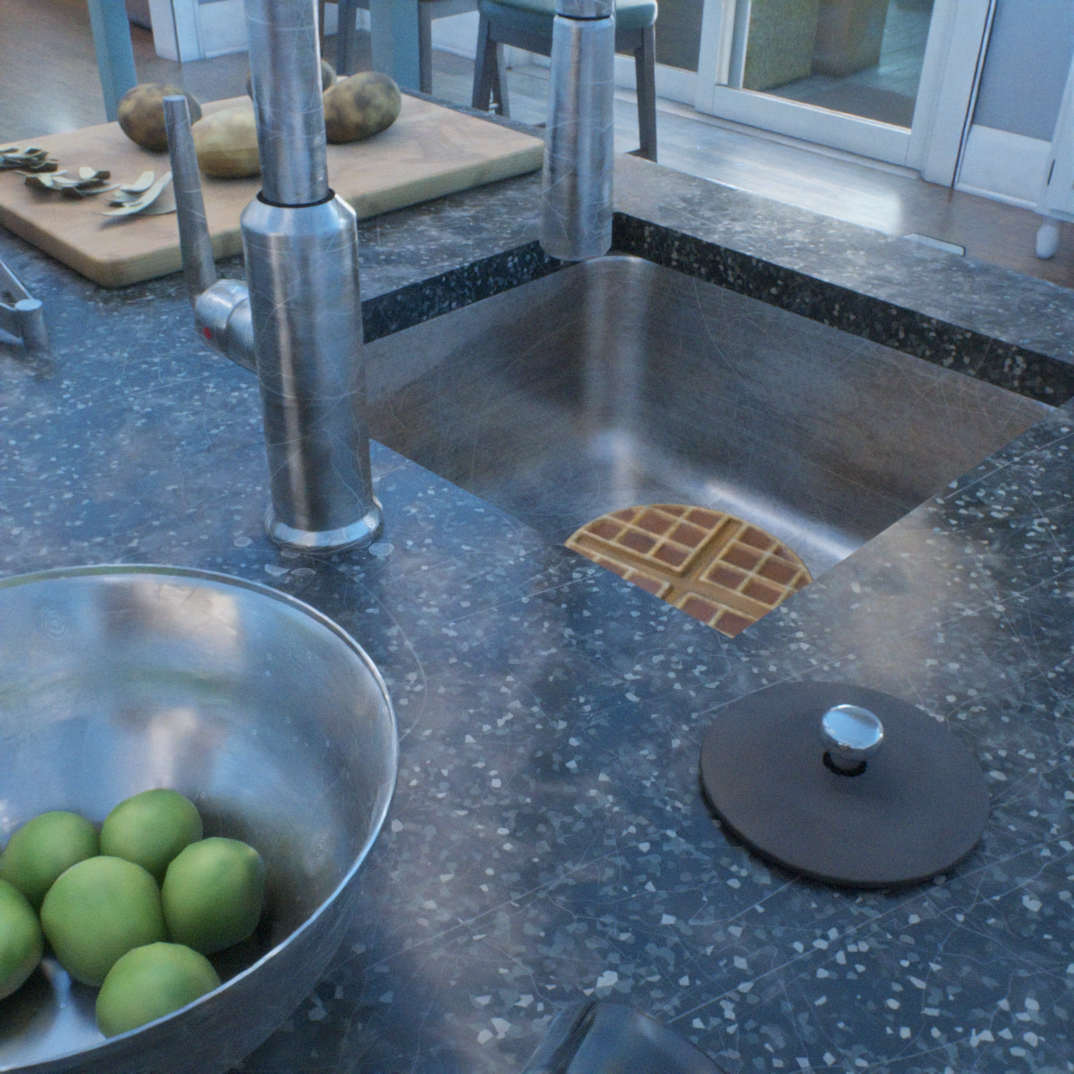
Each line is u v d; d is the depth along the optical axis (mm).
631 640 539
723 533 887
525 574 577
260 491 632
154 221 882
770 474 965
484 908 420
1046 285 866
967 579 579
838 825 441
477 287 896
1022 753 486
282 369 540
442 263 880
